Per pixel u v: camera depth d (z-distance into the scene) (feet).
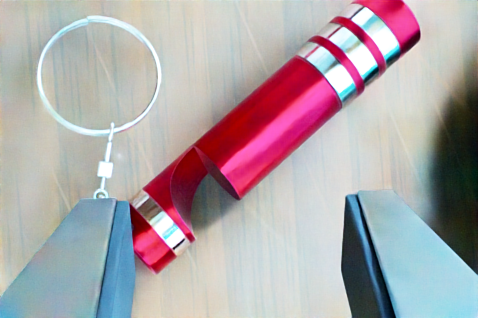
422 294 0.338
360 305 0.380
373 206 0.402
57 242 0.377
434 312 0.327
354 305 0.397
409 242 0.373
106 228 0.387
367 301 0.361
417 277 0.349
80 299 0.338
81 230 0.386
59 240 0.378
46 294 0.341
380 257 0.363
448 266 0.356
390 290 0.343
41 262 0.362
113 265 0.365
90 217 0.396
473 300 0.334
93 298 0.338
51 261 0.363
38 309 0.332
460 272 0.352
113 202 0.409
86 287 0.345
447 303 0.332
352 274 0.400
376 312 0.341
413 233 0.380
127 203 0.411
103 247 0.372
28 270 0.357
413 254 0.364
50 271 0.356
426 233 0.380
